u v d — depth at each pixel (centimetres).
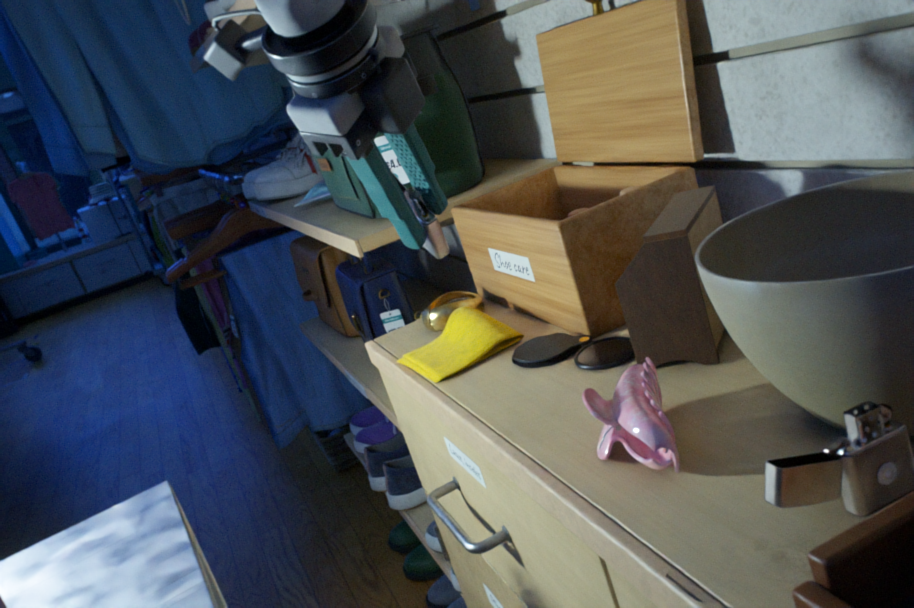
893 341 42.6
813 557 35.7
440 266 178.3
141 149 185.1
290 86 195.3
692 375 63.9
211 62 54.7
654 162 92.5
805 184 71.9
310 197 142.7
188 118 187.4
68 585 62.0
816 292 42.6
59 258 718.2
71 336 605.3
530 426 64.3
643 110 82.7
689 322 63.9
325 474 258.6
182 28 184.2
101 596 58.8
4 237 723.6
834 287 42.0
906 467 44.0
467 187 107.9
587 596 58.2
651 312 64.9
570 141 97.7
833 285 42.0
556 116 99.0
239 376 228.7
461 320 86.9
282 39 50.4
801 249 58.0
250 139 195.0
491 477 69.5
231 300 199.8
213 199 289.7
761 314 45.6
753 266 57.2
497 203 99.1
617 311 77.3
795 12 66.0
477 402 71.7
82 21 177.3
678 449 54.7
